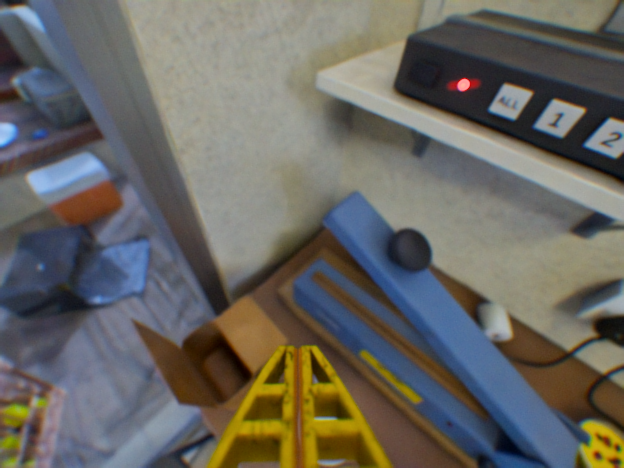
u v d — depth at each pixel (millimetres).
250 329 427
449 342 306
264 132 426
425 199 591
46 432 1029
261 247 624
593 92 181
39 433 1035
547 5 320
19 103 1993
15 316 1387
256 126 407
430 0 383
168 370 291
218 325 429
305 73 422
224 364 500
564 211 426
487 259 568
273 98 401
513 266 537
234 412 455
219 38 294
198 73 298
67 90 1697
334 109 537
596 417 474
